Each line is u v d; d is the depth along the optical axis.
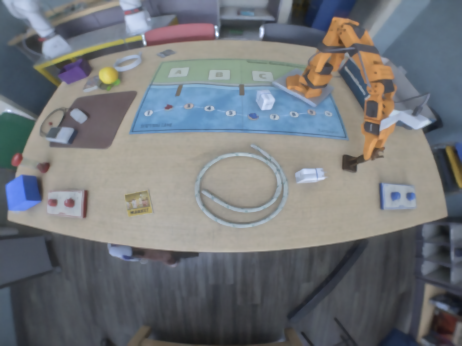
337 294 0.837
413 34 0.799
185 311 0.821
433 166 0.353
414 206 0.300
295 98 0.407
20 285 0.760
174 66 0.455
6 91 0.762
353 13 1.358
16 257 0.573
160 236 0.306
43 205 0.317
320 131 0.375
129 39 0.612
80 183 0.338
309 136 0.373
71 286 0.824
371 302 0.784
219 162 0.353
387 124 0.192
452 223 0.630
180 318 0.799
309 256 0.945
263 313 0.816
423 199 0.320
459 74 0.596
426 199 0.320
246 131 0.373
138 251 0.784
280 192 0.333
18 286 0.745
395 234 0.957
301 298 0.846
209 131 0.373
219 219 0.308
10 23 0.538
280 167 0.339
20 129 0.513
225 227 0.313
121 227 0.309
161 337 0.729
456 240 0.594
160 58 0.479
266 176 0.343
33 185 0.305
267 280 0.901
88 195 0.329
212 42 0.512
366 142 0.252
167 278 0.902
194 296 0.863
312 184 0.338
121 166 0.351
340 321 0.751
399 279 0.826
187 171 0.347
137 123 0.383
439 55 0.679
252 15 0.885
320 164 0.352
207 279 0.906
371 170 0.347
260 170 0.347
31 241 0.739
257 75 0.435
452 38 0.522
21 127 0.516
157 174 0.345
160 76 0.439
